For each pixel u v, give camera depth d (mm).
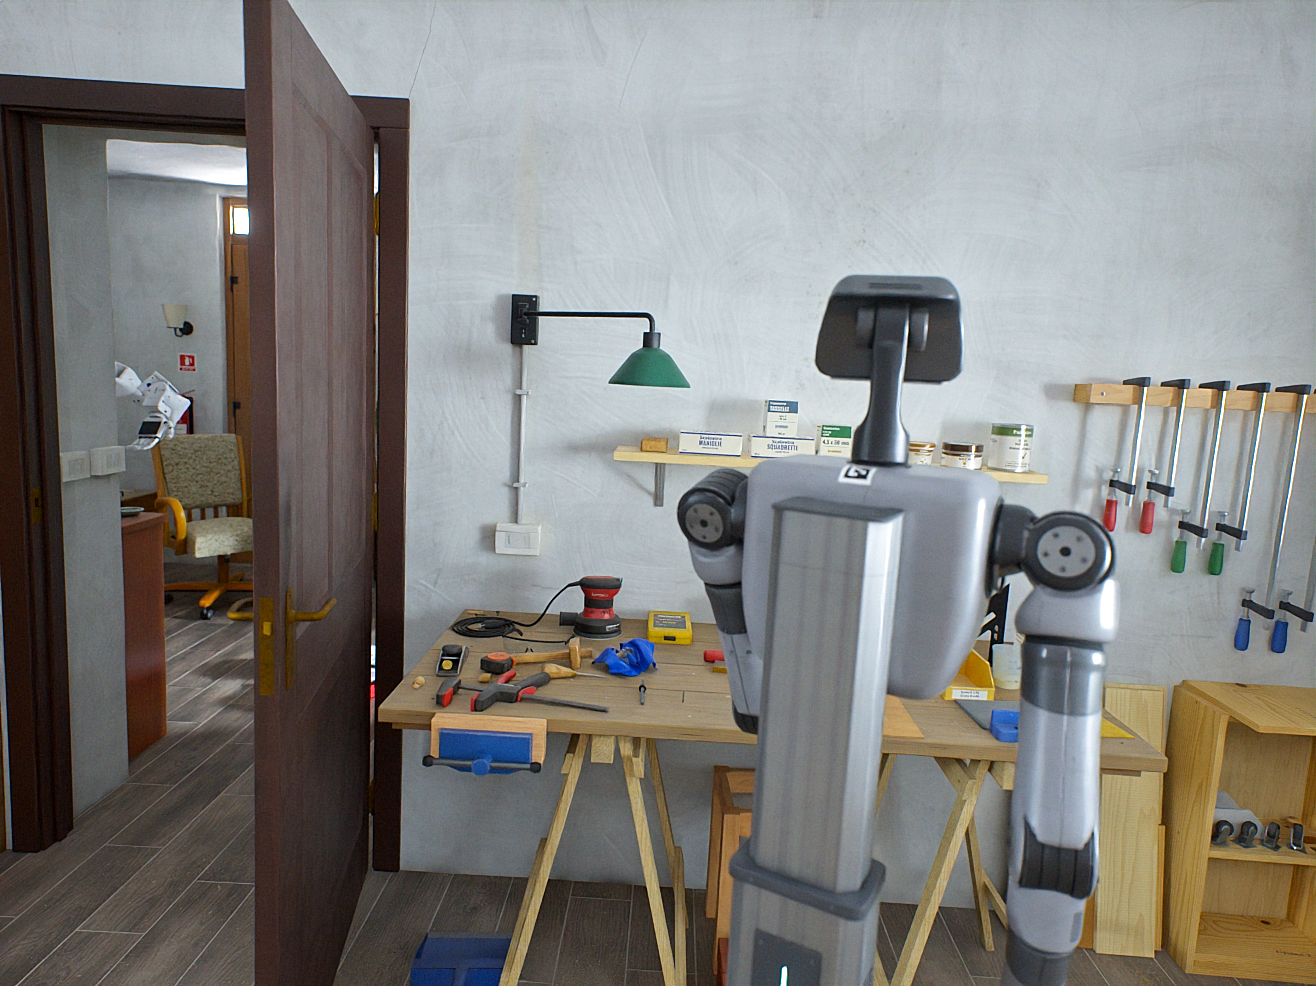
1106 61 2196
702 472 2369
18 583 2451
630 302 2310
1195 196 2236
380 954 2201
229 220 5658
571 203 2280
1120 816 2363
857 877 985
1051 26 2185
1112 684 2413
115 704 2918
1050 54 2196
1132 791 2364
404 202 2275
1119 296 2274
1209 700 2286
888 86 2218
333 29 2237
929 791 2477
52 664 2548
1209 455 2226
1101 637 976
